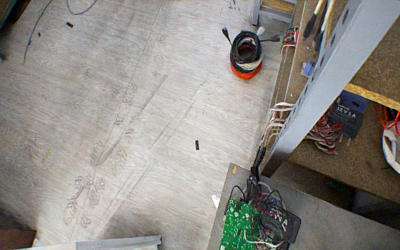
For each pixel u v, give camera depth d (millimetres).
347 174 612
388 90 293
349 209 916
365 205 834
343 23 244
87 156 1637
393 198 582
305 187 958
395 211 623
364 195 861
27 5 2108
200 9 1856
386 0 188
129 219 1496
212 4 1856
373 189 594
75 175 1610
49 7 2058
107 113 1706
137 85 1739
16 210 1589
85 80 1801
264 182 592
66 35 1942
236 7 1825
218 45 1754
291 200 575
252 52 1696
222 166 1520
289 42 1155
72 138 1685
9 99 1845
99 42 1880
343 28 242
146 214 1493
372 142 626
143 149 1606
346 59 265
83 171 1611
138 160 1590
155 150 1596
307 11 754
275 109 678
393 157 569
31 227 1546
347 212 552
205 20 1823
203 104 1645
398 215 630
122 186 1556
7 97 1853
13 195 1621
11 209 1595
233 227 505
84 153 1645
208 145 1566
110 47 1854
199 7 1862
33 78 1868
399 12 190
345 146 632
